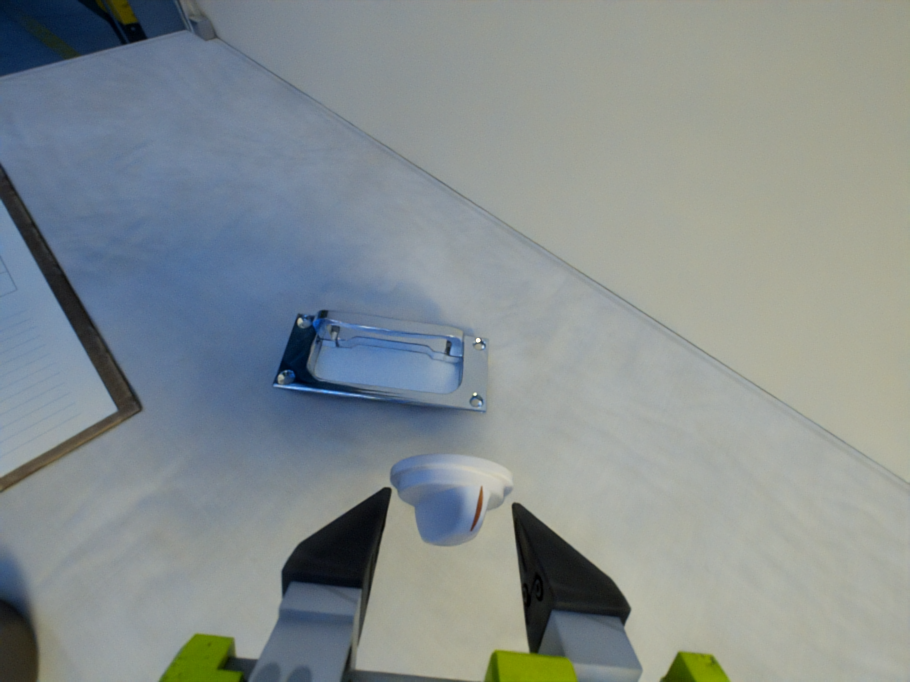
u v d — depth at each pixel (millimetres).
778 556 219
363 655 172
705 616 198
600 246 284
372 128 360
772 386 272
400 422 229
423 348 246
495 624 184
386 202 326
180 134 334
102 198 285
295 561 103
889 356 209
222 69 395
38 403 202
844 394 241
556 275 310
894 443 242
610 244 277
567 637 96
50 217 270
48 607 165
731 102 178
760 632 198
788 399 270
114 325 235
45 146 304
